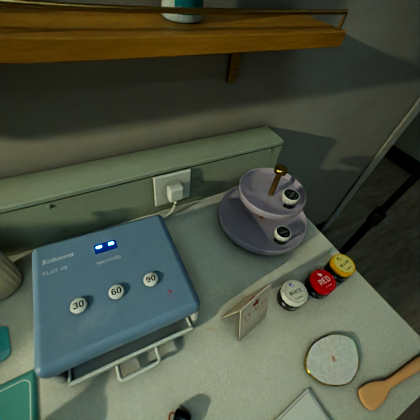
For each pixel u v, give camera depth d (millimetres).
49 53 250
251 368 399
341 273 496
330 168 1037
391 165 2213
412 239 1653
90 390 359
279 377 395
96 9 247
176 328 413
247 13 317
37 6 229
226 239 561
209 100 533
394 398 395
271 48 362
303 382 394
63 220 476
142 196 530
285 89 611
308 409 369
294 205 500
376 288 1381
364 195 1900
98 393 358
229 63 493
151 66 430
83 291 348
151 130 519
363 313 480
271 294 486
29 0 225
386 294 1364
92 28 275
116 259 386
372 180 2037
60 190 438
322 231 1606
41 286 346
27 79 364
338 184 1201
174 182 532
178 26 319
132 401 356
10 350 380
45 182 447
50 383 360
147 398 360
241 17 391
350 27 571
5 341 386
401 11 611
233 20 372
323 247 575
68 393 354
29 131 412
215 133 607
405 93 891
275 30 360
